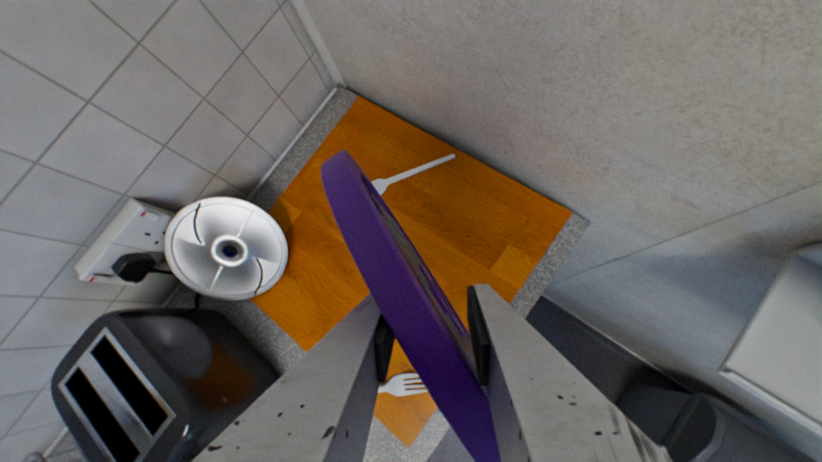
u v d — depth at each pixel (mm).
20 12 299
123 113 407
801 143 247
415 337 73
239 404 440
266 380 512
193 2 400
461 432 73
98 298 521
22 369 488
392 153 614
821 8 182
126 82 392
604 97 322
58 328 497
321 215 614
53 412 575
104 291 523
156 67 408
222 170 572
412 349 73
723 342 623
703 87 257
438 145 598
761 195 305
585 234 600
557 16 282
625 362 1225
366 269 79
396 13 409
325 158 644
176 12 392
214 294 567
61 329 501
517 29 318
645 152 348
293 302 583
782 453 748
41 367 510
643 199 415
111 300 542
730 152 288
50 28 319
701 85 256
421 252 556
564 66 320
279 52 531
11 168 354
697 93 263
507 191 550
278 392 52
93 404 420
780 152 262
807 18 189
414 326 74
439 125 595
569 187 499
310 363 60
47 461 612
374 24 457
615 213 481
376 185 599
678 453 791
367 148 629
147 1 366
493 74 393
